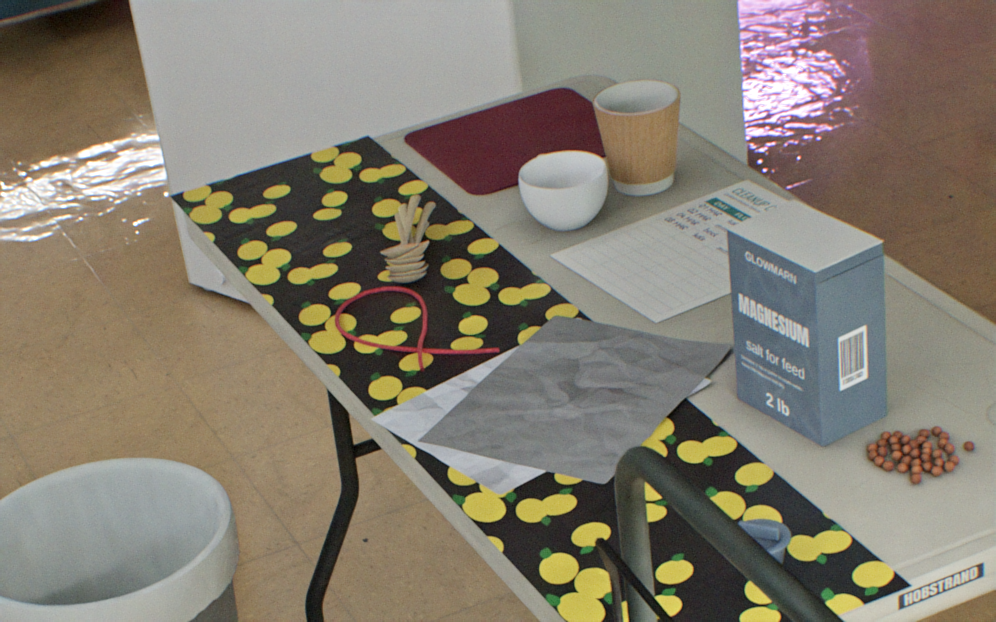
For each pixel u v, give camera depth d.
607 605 2.001
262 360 4.018
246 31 3.798
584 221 2.614
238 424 3.841
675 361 2.343
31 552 2.951
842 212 4.208
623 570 1.070
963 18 4.903
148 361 4.071
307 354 2.513
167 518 2.973
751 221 2.167
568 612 2.000
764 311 2.162
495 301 2.504
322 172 2.851
